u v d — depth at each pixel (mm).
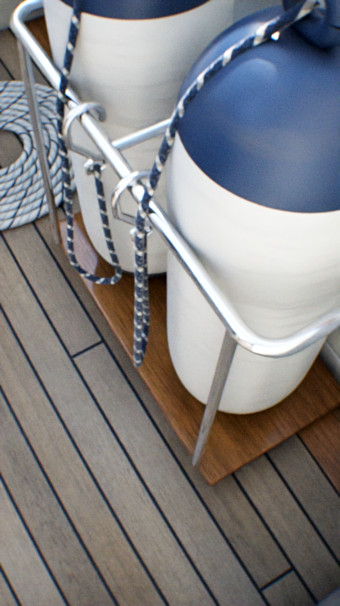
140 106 566
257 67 369
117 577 762
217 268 482
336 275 474
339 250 439
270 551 779
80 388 881
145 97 557
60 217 1017
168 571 766
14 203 1012
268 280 468
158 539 785
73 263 795
